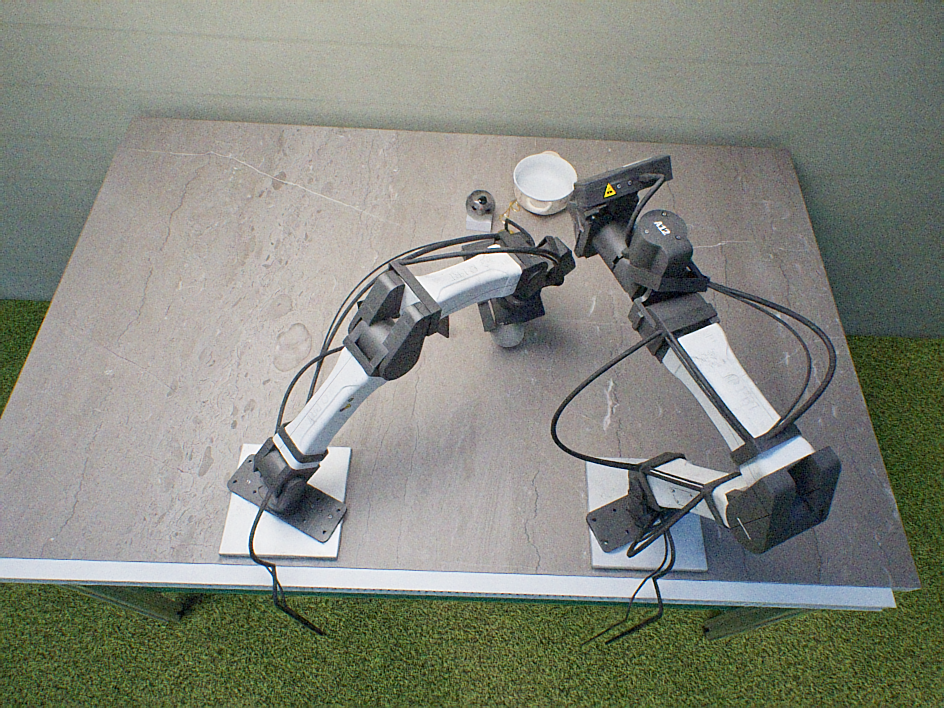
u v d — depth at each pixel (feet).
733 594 3.395
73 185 5.817
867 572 3.472
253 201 4.610
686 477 2.848
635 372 4.032
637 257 2.482
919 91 4.757
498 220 4.614
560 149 5.001
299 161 4.825
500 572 3.393
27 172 5.694
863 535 3.572
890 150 5.239
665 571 3.216
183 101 4.989
